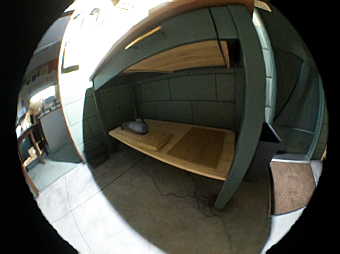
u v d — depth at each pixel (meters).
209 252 0.129
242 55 0.148
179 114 0.981
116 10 0.544
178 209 0.409
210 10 0.116
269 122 0.506
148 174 0.684
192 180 0.596
